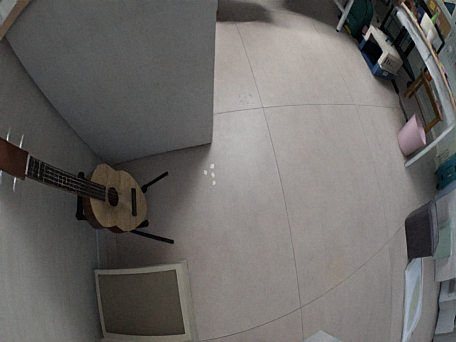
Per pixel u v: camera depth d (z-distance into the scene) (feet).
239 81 3.051
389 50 2.772
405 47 4.372
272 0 4.070
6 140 0.609
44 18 0.560
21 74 0.715
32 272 0.766
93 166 2.173
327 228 2.398
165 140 2.342
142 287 1.659
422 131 2.276
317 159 2.707
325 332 1.938
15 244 0.631
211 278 2.187
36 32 0.584
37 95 0.998
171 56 1.315
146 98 1.631
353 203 2.519
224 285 2.168
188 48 1.290
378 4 5.275
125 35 1.026
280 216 2.437
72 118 1.461
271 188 2.543
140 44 1.135
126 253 2.208
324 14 4.246
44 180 0.901
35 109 0.987
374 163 2.771
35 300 0.704
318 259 2.269
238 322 2.031
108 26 0.911
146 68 1.341
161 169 2.557
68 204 1.507
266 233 2.368
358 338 1.825
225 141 2.713
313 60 3.401
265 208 2.462
